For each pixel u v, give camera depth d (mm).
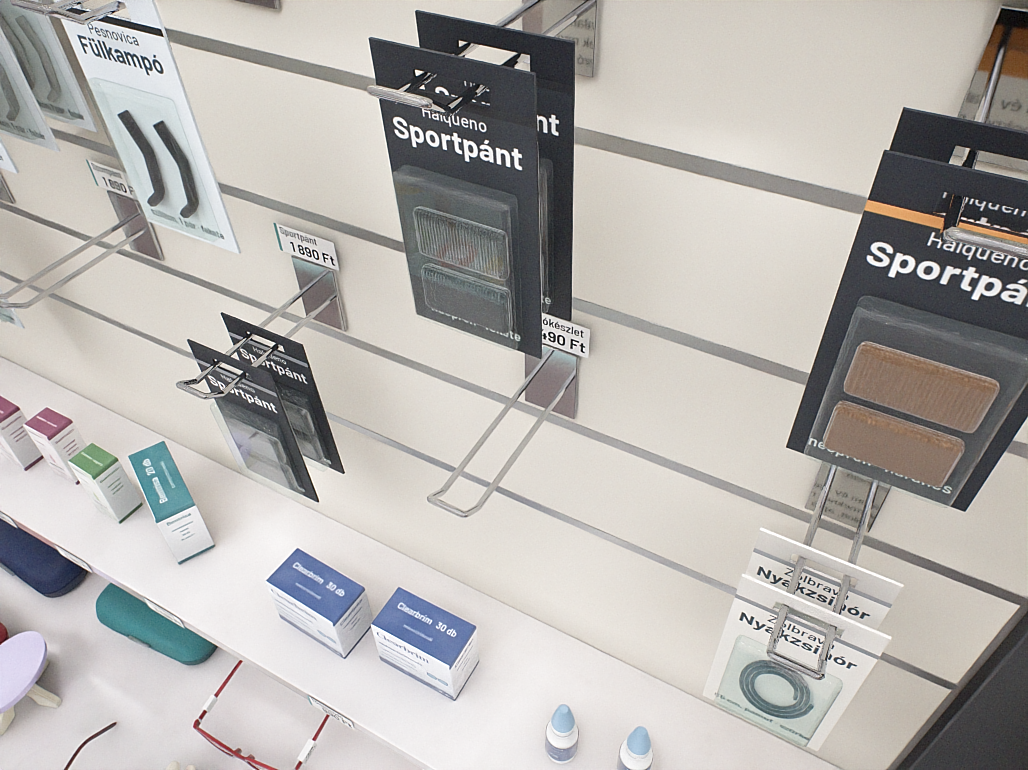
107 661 956
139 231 611
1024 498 383
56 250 718
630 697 655
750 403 430
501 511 624
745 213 361
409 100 258
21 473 832
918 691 512
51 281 764
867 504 420
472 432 576
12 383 929
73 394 915
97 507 792
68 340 833
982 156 296
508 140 291
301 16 415
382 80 301
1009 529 399
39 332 858
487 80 278
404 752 629
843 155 324
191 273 629
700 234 380
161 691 929
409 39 392
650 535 548
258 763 828
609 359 462
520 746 628
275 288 585
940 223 233
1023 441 364
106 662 956
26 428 782
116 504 770
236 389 520
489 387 533
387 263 505
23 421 810
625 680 665
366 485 708
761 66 318
